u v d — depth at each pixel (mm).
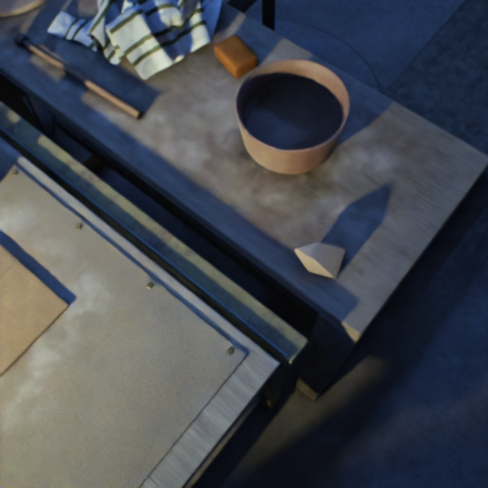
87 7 1001
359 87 898
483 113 986
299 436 1404
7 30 985
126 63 940
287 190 823
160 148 864
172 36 899
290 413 1429
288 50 938
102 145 881
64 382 676
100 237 758
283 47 941
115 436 647
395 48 1931
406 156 839
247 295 726
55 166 825
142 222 779
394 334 1505
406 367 1466
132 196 1723
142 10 865
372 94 891
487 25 1073
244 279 1591
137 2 890
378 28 1974
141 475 628
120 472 630
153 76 926
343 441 1395
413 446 1383
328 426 1412
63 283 732
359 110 879
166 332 698
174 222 1678
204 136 870
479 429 1393
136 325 703
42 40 971
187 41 934
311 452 1387
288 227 797
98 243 755
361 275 761
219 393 665
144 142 870
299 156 740
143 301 716
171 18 883
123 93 913
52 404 666
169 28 892
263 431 1413
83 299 721
